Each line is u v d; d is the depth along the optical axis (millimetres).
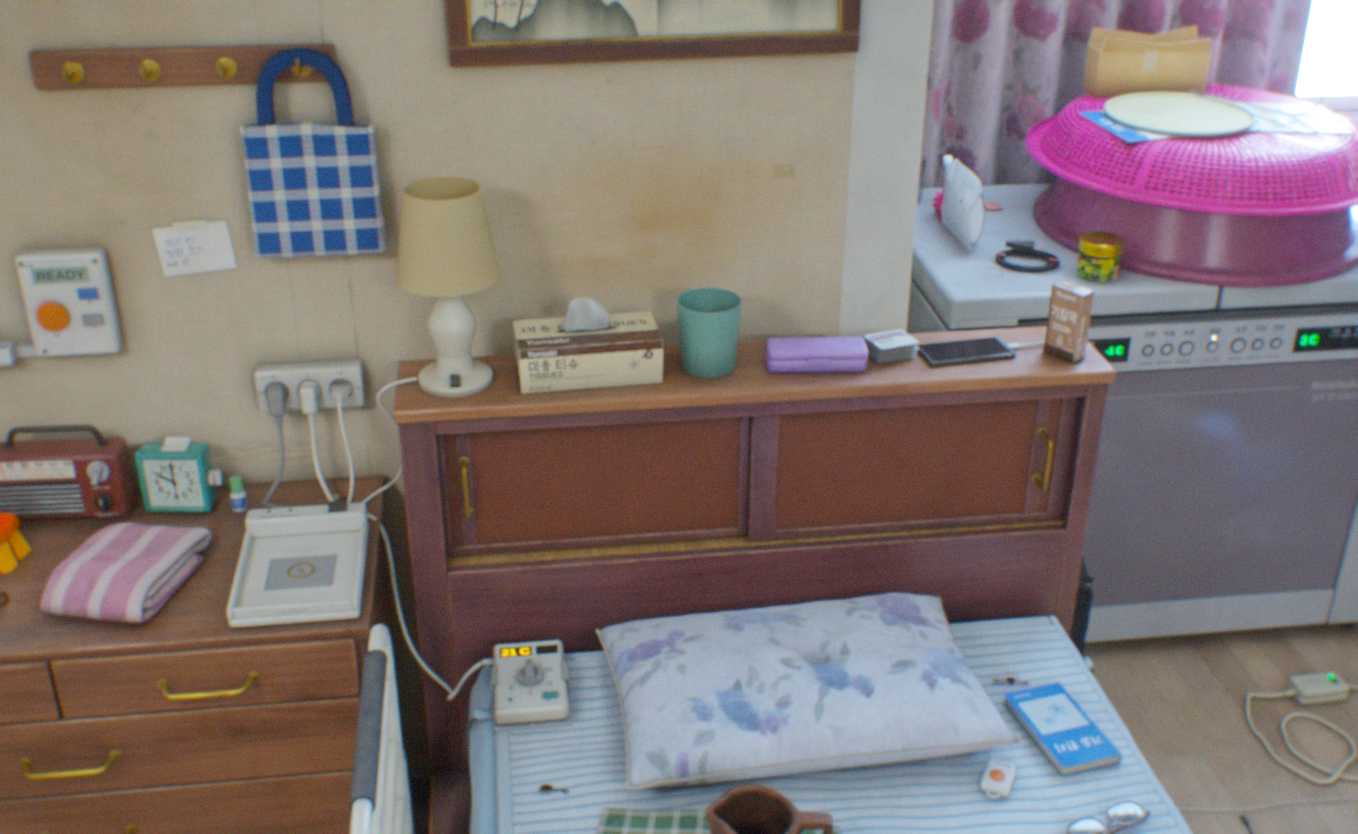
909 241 2429
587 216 2332
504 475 2305
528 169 2284
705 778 2030
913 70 2296
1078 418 2372
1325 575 3238
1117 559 3139
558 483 2325
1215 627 3256
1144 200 2803
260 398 2357
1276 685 3160
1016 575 2479
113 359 2334
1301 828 2770
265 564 2199
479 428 2212
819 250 2415
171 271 2278
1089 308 2303
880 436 2348
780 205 2369
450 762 2495
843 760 2063
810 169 2348
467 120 2235
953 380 2279
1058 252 3007
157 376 2357
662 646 2205
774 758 2040
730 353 2272
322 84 2181
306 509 2275
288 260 2298
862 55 2273
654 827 2002
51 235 2229
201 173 2217
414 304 2361
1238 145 2848
